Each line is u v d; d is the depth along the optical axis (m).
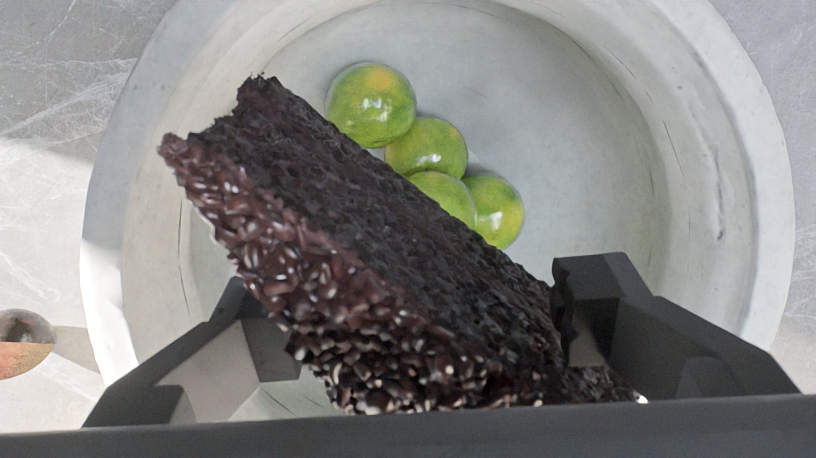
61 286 0.448
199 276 0.326
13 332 0.400
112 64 0.434
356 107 0.337
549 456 0.060
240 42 0.218
